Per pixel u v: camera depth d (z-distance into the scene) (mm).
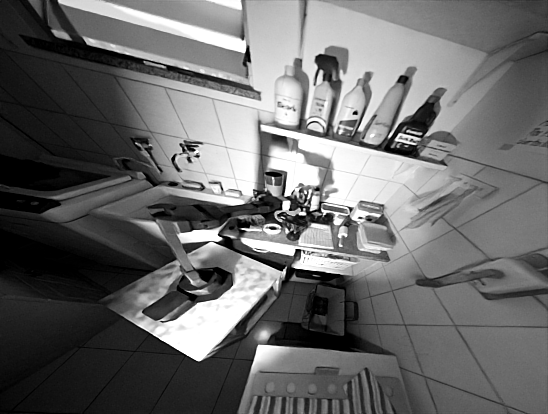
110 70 537
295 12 405
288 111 504
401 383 494
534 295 297
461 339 393
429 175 652
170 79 537
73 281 944
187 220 271
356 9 388
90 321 836
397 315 625
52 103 640
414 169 752
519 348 298
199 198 971
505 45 390
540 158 341
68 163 788
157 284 540
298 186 908
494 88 482
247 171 848
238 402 813
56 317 698
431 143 545
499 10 303
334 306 1184
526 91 398
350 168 777
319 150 712
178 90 566
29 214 559
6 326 584
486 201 418
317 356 509
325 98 471
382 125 512
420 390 460
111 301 475
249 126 650
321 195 954
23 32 478
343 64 477
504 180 391
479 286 338
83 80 565
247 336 1048
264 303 1113
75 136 758
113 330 944
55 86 588
